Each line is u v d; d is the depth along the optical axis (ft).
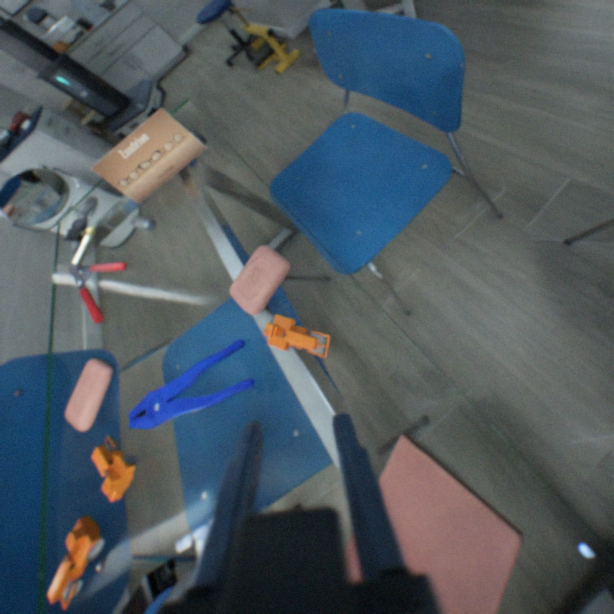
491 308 2.620
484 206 3.178
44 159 6.607
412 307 2.949
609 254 2.410
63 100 10.710
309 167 2.901
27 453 1.442
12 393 1.598
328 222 2.443
